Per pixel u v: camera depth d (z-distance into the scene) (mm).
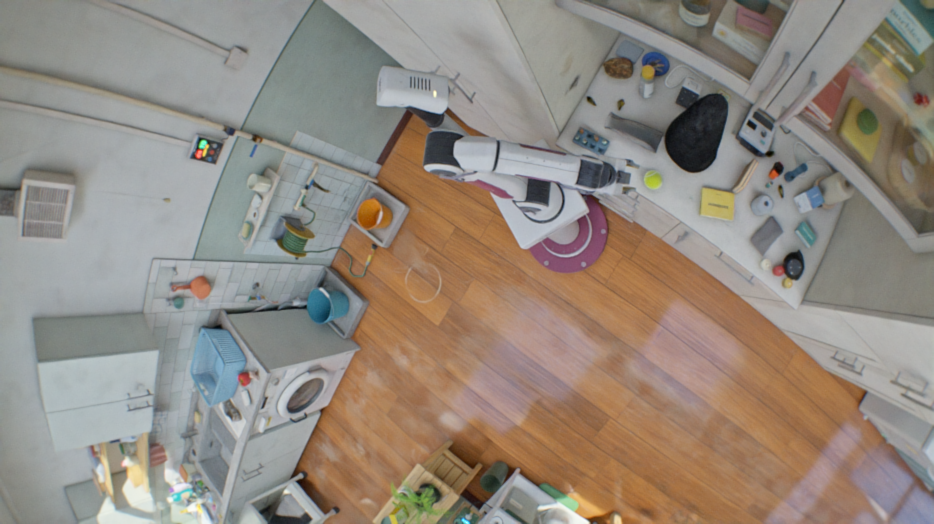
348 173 2391
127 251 1300
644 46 1175
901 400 654
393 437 2580
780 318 1391
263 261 2180
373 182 2652
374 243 2639
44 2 383
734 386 1741
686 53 616
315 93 1787
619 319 2021
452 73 1250
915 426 737
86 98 785
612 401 2023
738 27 527
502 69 932
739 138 1033
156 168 1252
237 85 1381
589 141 1246
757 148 994
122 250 1271
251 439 2061
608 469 2011
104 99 862
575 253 2024
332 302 2468
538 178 836
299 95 1712
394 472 2582
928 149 342
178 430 2128
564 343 2140
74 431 1026
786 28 344
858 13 197
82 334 1094
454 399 2398
